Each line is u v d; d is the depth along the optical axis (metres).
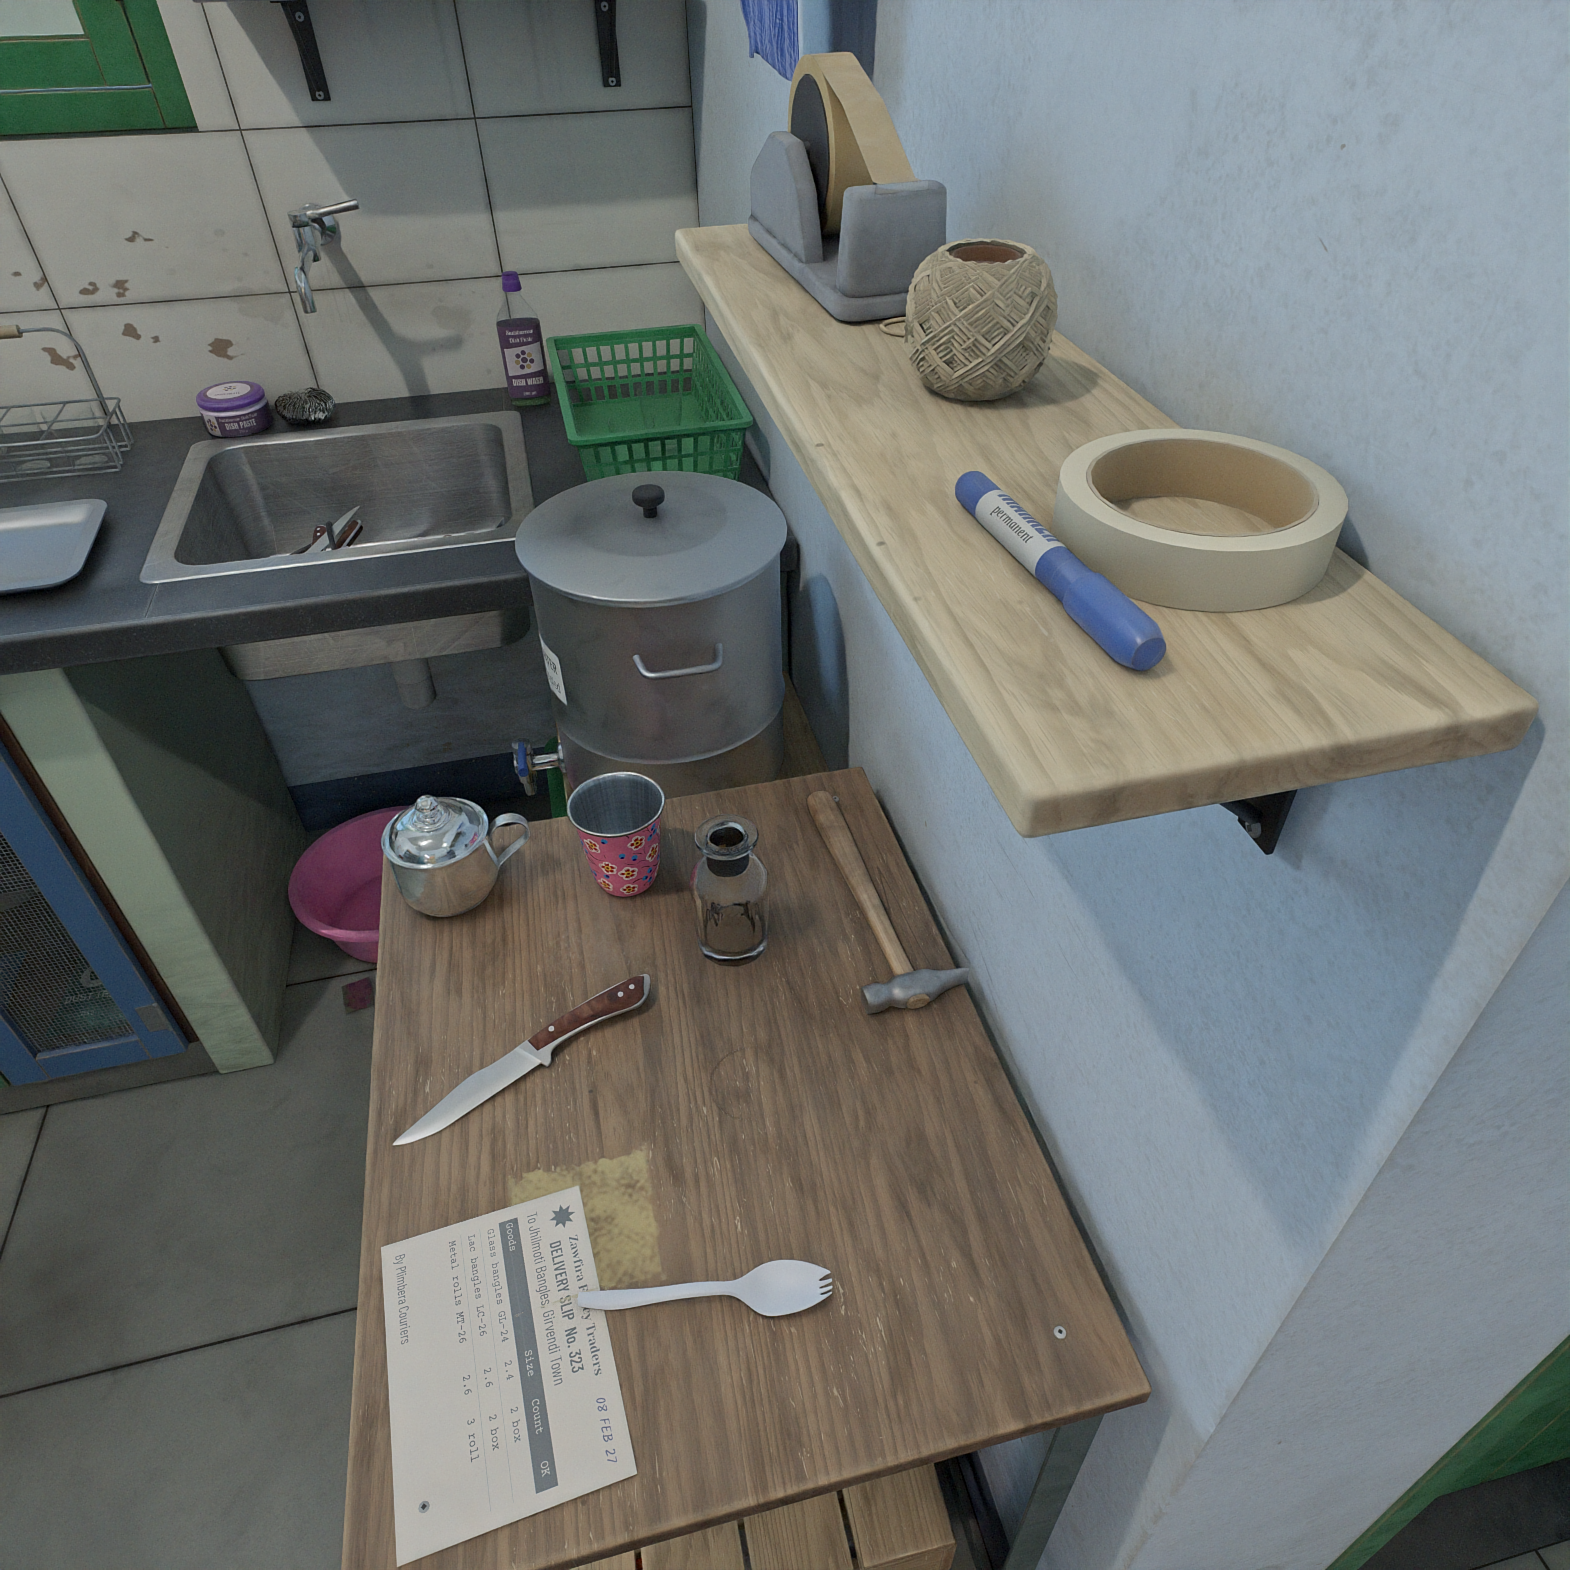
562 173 1.560
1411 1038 0.427
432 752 2.131
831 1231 0.750
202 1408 1.379
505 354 1.606
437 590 1.252
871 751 1.164
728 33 1.261
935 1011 0.890
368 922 1.990
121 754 1.381
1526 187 0.321
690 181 1.606
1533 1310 0.645
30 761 1.329
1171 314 0.502
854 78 0.614
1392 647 0.359
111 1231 1.556
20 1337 1.449
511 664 2.048
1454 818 0.386
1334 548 0.409
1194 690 0.342
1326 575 0.394
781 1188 0.774
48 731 1.305
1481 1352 0.677
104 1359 1.426
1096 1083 0.729
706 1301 0.715
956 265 0.485
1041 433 0.492
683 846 1.040
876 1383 0.676
